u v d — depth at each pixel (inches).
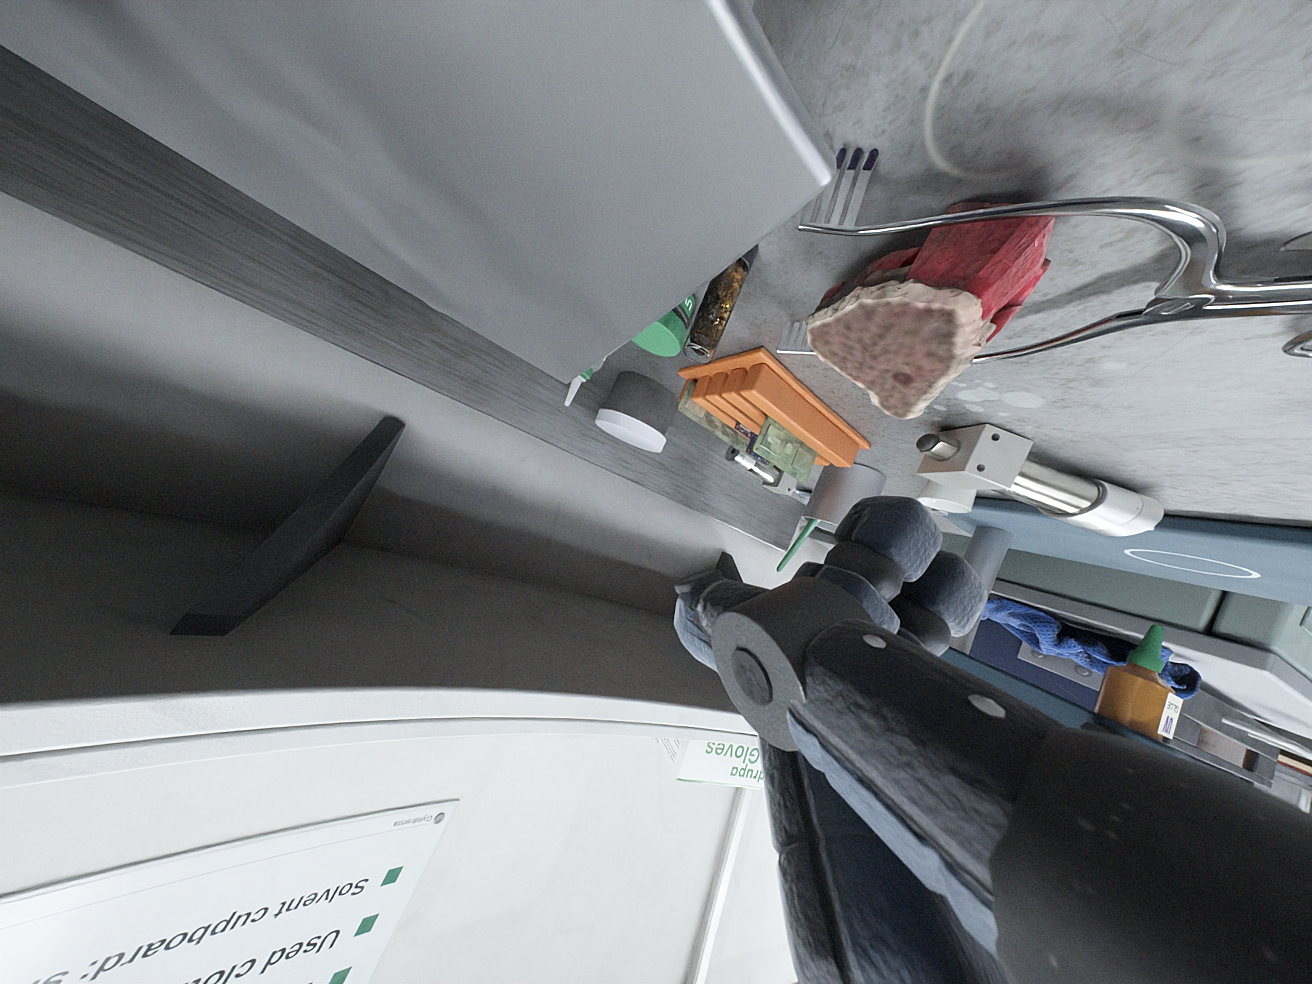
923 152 5.48
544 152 2.59
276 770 18.32
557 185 2.78
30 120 13.27
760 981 36.41
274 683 9.17
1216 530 11.78
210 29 3.27
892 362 6.74
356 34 2.60
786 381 11.47
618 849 27.68
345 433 17.24
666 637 21.63
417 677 10.54
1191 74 4.59
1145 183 5.32
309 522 12.45
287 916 19.45
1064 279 6.48
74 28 4.23
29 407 14.53
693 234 2.61
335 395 16.96
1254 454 9.15
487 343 17.91
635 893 28.88
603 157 2.41
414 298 16.58
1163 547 13.29
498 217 3.44
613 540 23.97
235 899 18.56
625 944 28.98
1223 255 5.86
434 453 18.70
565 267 3.65
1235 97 4.69
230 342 15.73
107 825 16.76
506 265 4.16
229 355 15.75
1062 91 4.80
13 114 13.19
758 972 36.20
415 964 22.44
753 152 2.02
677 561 26.73
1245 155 5.02
